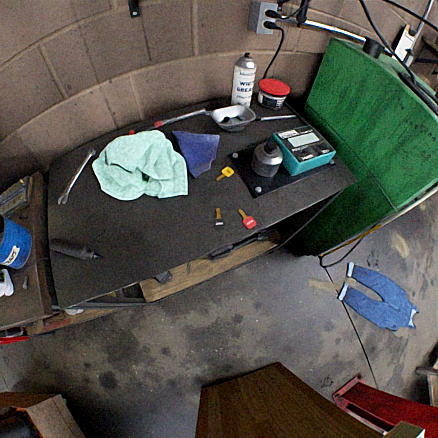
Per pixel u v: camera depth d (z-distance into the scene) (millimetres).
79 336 1017
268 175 484
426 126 303
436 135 283
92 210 447
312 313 1150
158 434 739
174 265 400
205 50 464
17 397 474
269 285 1236
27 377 756
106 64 376
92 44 304
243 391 770
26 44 190
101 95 451
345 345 1033
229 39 450
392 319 1066
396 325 1039
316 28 455
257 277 1258
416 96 292
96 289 368
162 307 1159
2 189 465
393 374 852
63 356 927
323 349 1035
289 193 480
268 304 1183
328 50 471
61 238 412
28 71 253
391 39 495
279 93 551
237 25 408
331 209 872
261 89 572
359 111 510
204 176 493
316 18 411
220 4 330
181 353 1037
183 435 752
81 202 456
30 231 414
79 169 493
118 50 357
